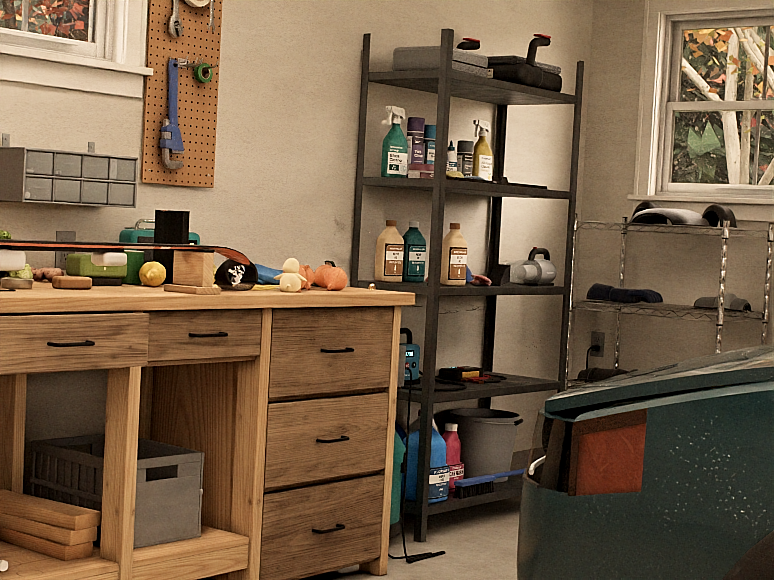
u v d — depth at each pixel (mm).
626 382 2327
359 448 4164
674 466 2132
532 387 5270
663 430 2149
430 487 4853
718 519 2077
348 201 4956
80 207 4026
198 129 4335
